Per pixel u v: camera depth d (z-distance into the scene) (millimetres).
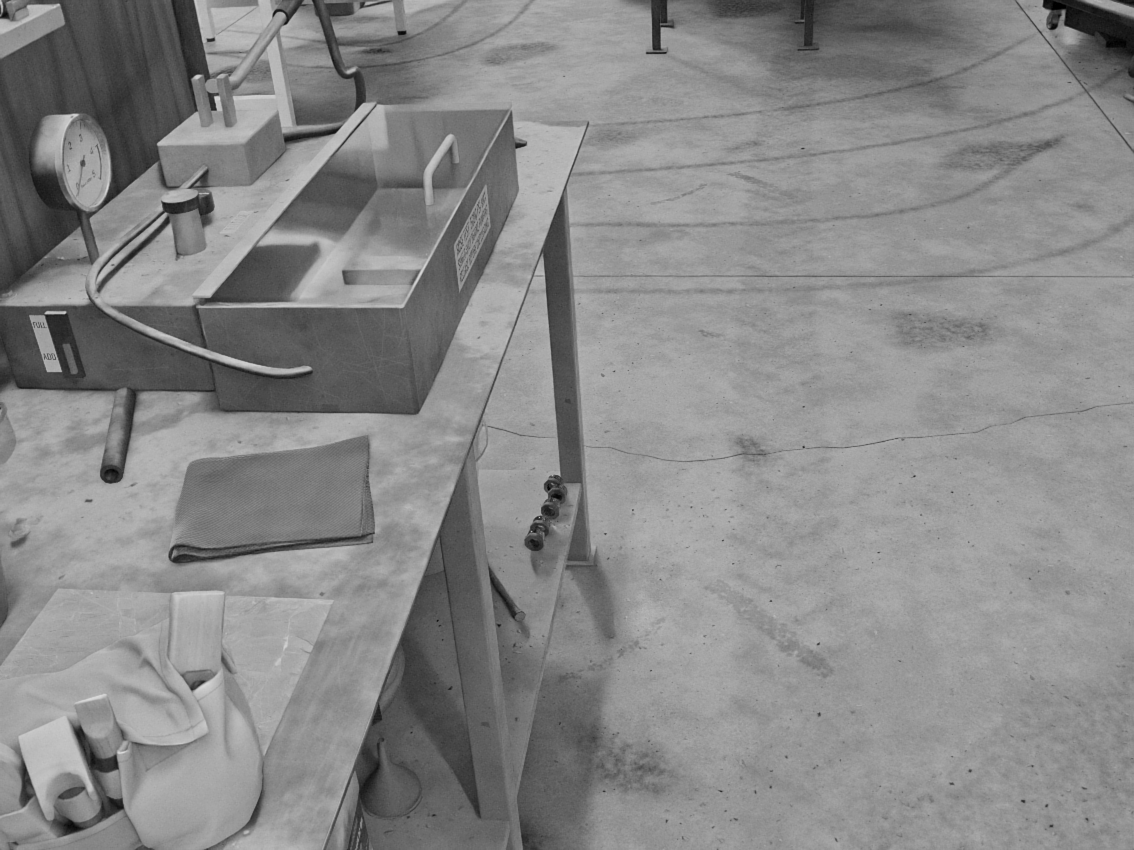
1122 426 2807
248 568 1066
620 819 1930
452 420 1260
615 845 1887
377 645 970
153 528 1126
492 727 1597
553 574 2150
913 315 3339
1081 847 1829
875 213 3965
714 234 3894
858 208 4009
